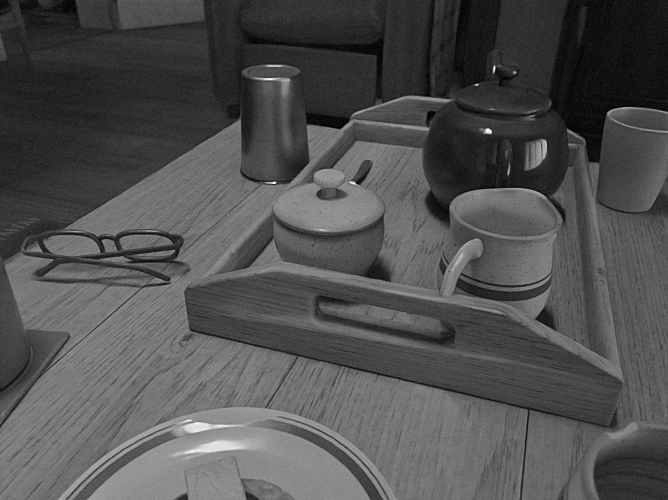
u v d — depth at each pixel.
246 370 0.398
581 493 0.221
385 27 1.894
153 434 0.329
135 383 0.386
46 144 2.031
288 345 0.410
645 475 0.265
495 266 0.373
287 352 0.415
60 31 3.852
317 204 0.436
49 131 2.147
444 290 0.351
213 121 2.270
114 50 3.364
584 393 0.350
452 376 0.376
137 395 0.377
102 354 0.411
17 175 1.795
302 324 0.395
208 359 0.408
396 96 1.971
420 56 1.918
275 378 0.392
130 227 0.574
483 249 0.372
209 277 0.412
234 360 0.407
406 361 0.382
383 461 0.334
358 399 0.376
